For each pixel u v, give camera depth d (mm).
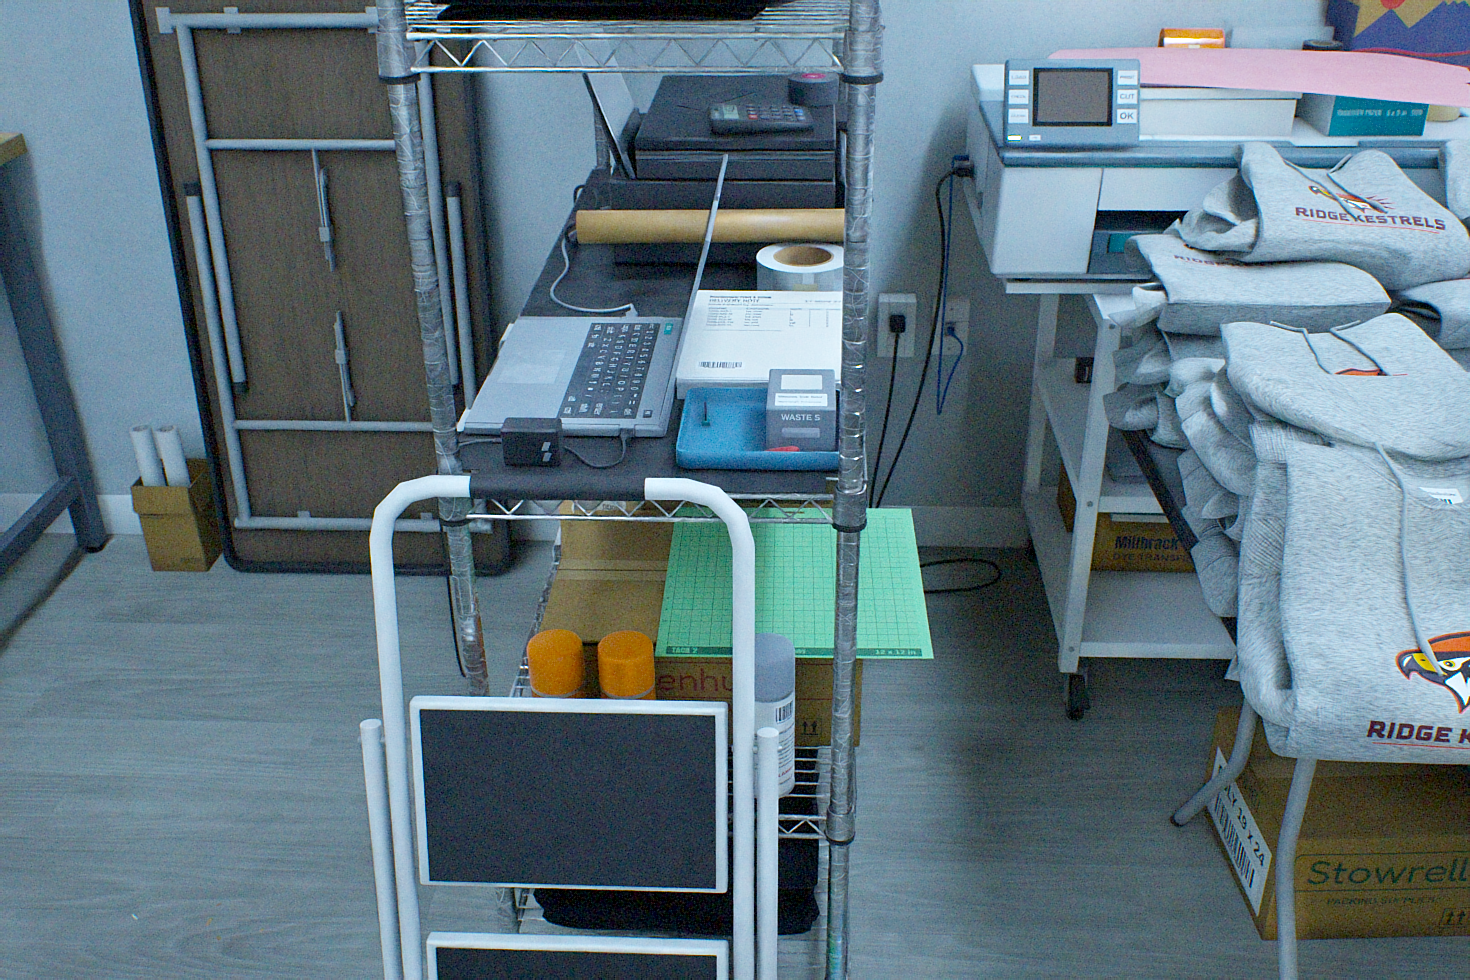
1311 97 2142
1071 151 2042
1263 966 1989
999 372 2810
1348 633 1289
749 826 1511
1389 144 2056
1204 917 2071
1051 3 2462
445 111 2564
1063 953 2014
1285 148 2043
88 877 2169
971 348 2788
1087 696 2420
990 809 2281
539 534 3041
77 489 2932
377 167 2611
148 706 2546
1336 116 2072
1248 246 1809
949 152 2599
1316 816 1971
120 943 2050
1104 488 2281
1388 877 1972
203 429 2810
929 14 2481
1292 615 1310
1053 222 2103
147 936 2062
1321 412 1373
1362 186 1914
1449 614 1306
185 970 2005
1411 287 1823
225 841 2236
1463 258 1794
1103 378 2157
